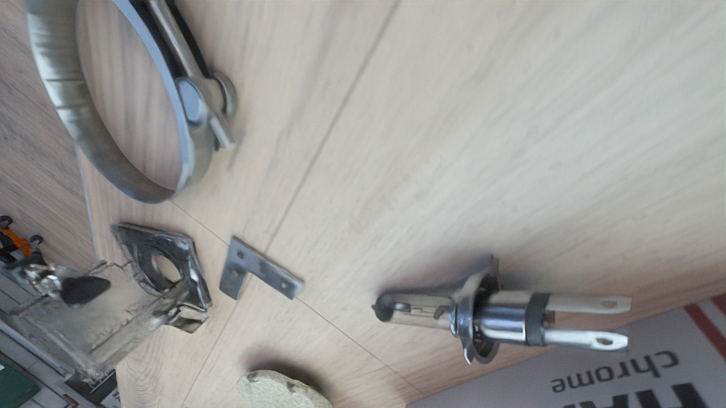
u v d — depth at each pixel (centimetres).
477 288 11.6
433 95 10.7
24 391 182.7
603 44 8.6
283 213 16.9
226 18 12.5
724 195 9.4
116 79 17.0
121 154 20.2
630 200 10.1
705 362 9.8
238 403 39.8
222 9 12.4
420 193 12.8
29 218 194.1
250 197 17.4
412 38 10.1
